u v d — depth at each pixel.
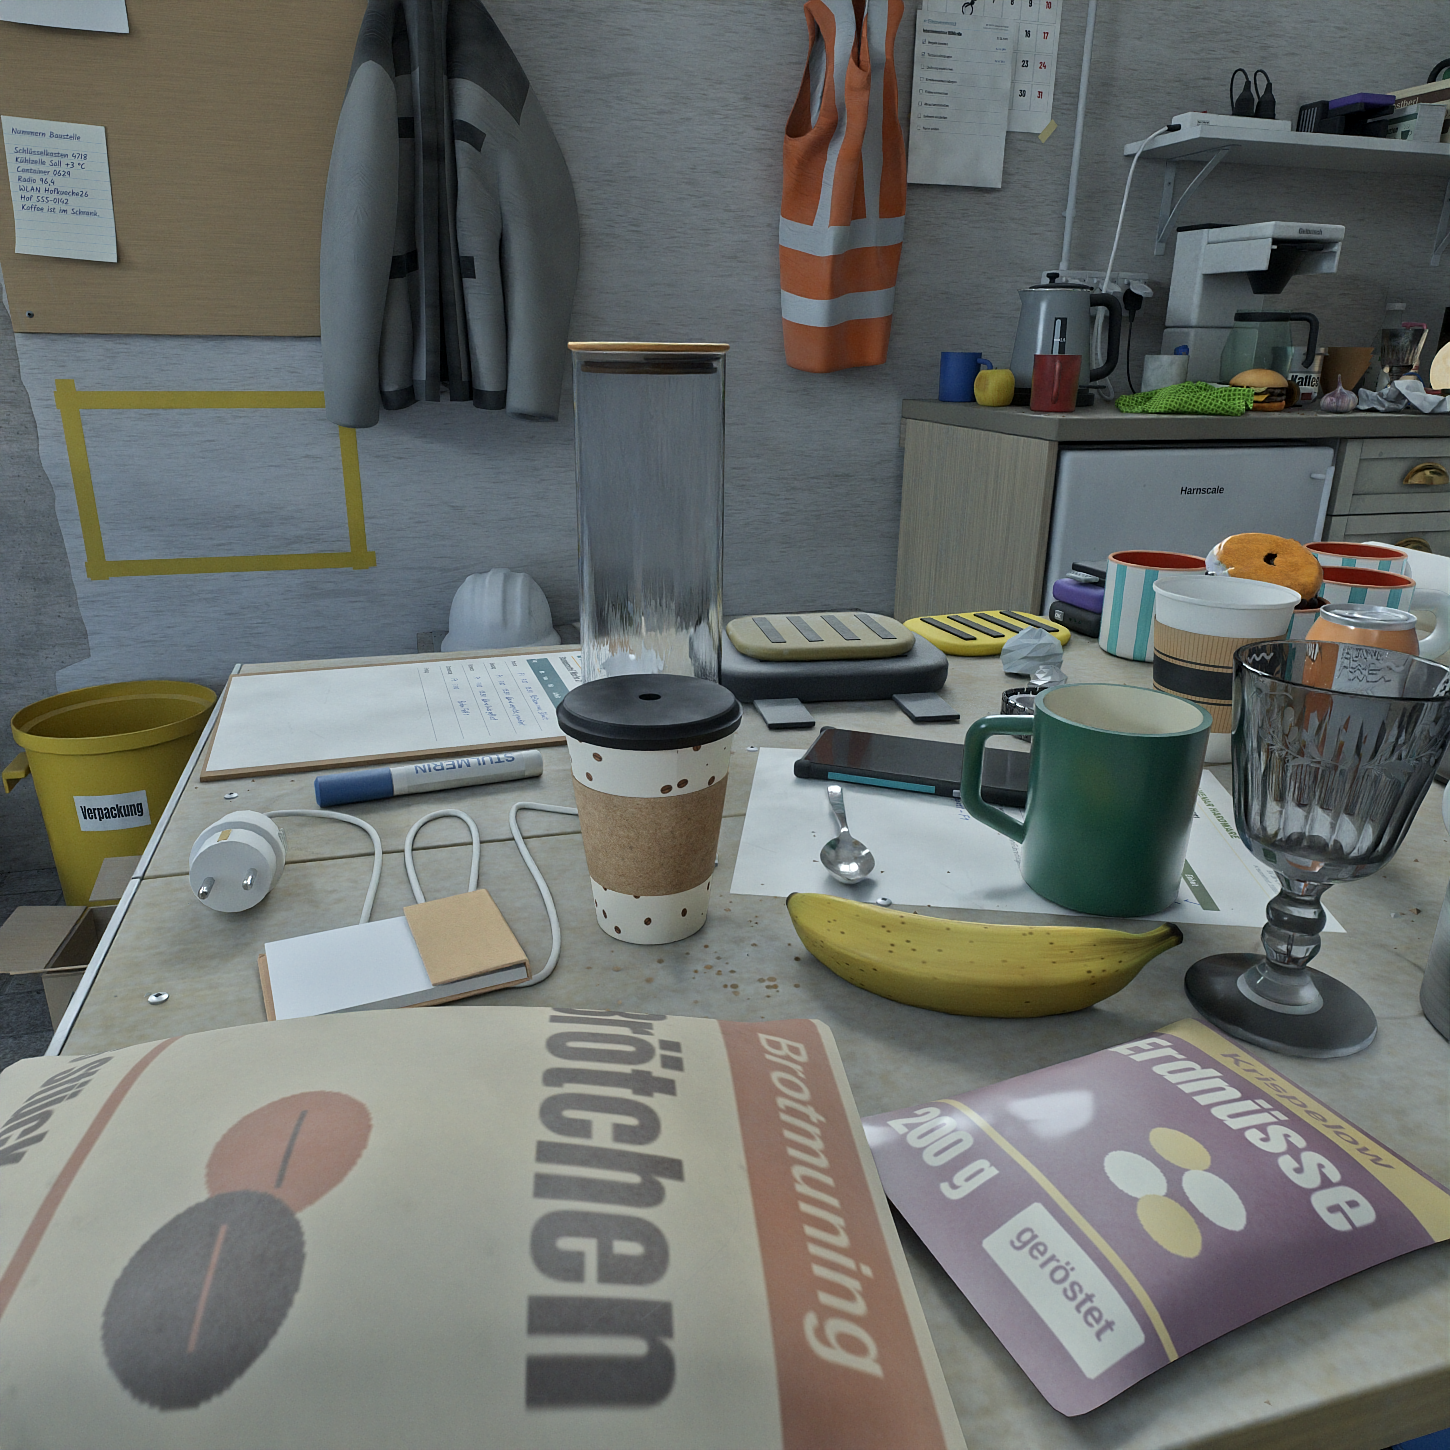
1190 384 1.972
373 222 1.732
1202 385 1.984
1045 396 1.894
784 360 2.215
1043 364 1.882
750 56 2.017
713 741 0.462
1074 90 2.200
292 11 1.791
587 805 0.479
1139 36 2.201
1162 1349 0.292
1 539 1.935
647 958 0.489
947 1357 0.298
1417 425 1.961
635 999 0.458
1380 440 1.973
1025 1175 0.338
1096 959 0.435
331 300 1.823
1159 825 0.507
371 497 2.083
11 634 1.988
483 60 1.799
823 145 2.036
